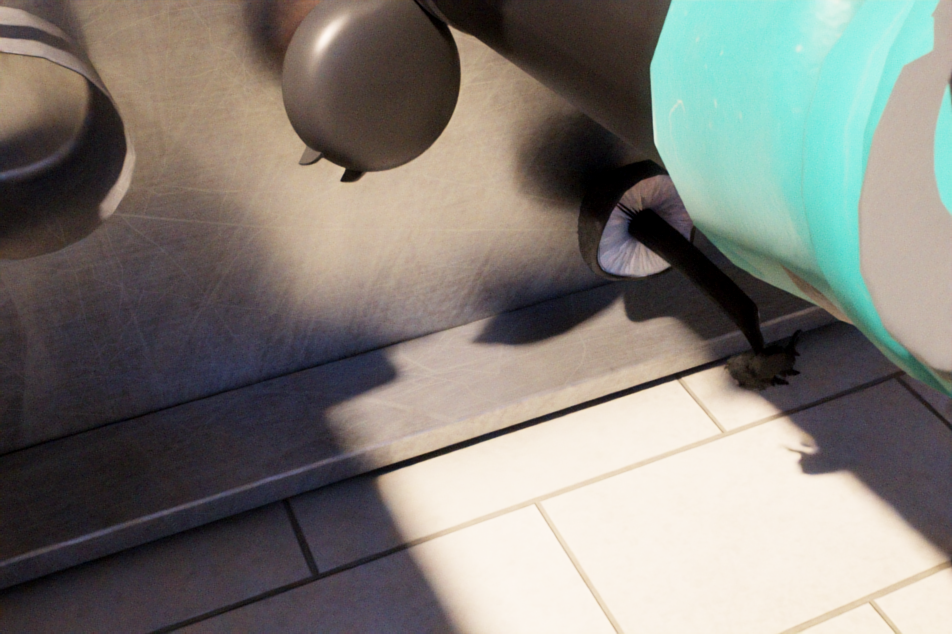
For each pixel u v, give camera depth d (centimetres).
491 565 44.0
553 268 52.7
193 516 44.0
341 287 47.7
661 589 43.2
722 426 50.2
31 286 41.1
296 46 36.6
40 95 36.4
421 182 45.9
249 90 39.8
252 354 47.9
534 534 45.2
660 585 43.4
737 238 5.9
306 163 38.7
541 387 49.0
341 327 49.2
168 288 43.8
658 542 45.0
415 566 43.9
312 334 48.7
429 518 45.8
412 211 46.7
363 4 36.3
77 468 44.9
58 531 42.4
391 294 49.2
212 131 40.2
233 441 46.2
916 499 47.0
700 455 48.8
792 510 46.5
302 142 42.2
